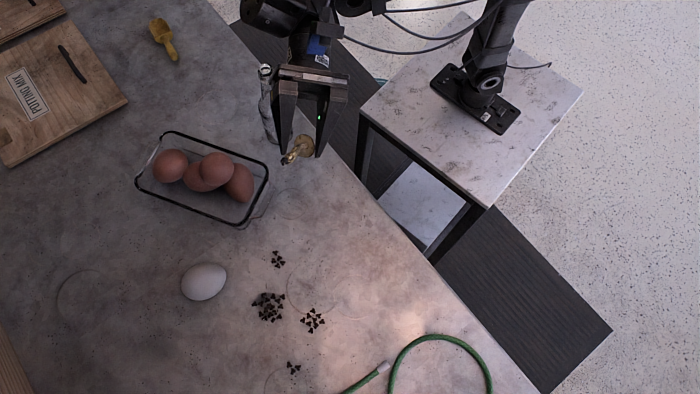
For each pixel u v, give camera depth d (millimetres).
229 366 763
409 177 1535
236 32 2167
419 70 976
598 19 2246
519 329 1658
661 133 1997
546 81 970
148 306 799
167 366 762
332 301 808
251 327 789
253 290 813
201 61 1007
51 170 898
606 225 1825
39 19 1021
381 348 779
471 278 1727
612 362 1623
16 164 894
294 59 614
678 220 1839
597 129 1999
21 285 809
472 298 1699
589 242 1796
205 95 972
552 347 1636
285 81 590
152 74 991
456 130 919
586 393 1582
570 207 1853
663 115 2034
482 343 785
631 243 1798
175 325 788
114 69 994
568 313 1683
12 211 863
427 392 753
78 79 960
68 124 917
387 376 762
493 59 777
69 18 1047
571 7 2273
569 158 1941
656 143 1977
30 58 979
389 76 2090
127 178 894
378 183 1874
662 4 2292
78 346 771
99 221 858
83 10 1057
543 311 1684
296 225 862
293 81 596
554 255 1773
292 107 600
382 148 1939
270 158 916
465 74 961
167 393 746
